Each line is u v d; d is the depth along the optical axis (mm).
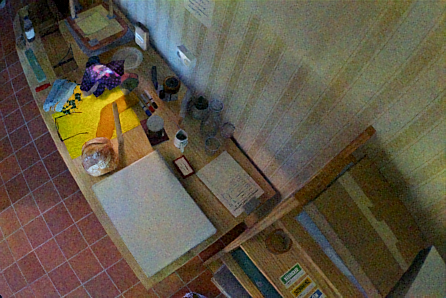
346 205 790
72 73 1642
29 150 2129
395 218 804
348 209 786
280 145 1372
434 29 580
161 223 1348
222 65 1405
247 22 1122
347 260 755
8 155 2061
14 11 2773
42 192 2015
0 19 2682
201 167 1550
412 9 604
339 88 950
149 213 1357
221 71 1437
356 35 794
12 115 2218
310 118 1132
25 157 2095
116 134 1431
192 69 1644
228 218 1457
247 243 1208
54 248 1860
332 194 797
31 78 1567
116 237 1301
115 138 1520
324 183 920
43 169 2094
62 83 1542
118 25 1806
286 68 1095
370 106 885
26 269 1724
